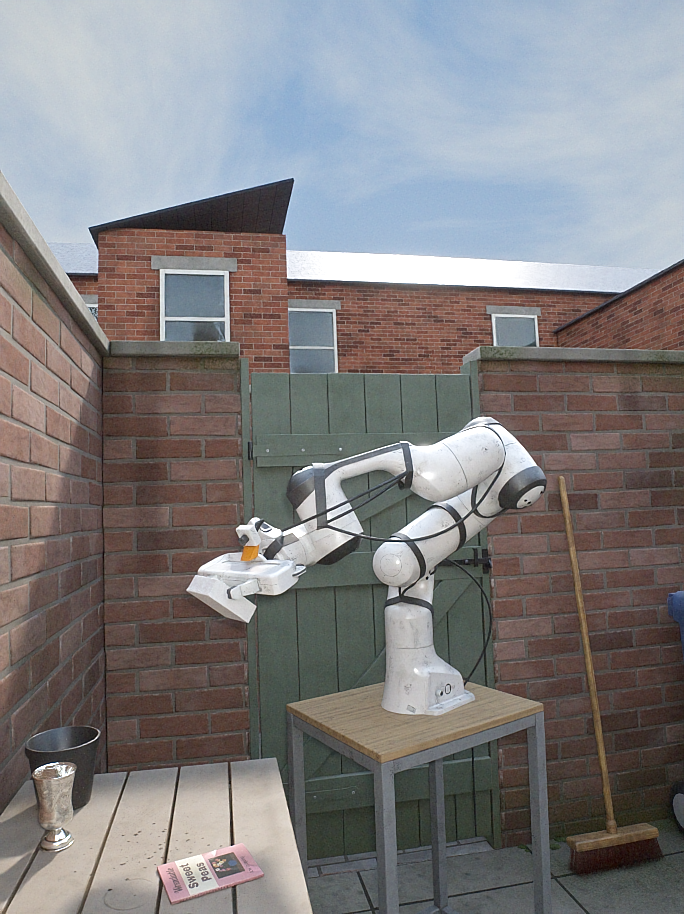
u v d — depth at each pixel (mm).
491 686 2117
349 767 2002
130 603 1919
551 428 2244
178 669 1928
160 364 2004
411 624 1338
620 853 1926
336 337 10840
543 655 2161
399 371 11033
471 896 1810
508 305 11560
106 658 1891
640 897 1752
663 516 2302
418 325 11182
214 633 1958
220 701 1943
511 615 2151
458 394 2192
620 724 2192
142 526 1947
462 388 2197
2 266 1046
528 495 1183
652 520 2291
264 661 1983
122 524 1936
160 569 1947
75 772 936
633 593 2250
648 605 2259
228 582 1060
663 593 2274
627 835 1907
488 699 1388
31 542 1196
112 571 1919
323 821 1970
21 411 1144
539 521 2203
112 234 6936
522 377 2242
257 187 7213
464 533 1313
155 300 6960
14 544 1095
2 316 1048
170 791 1001
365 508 2070
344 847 1977
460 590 2106
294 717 1380
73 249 12255
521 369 2243
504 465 1199
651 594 2264
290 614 2012
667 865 1902
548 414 2248
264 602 2000
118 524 1934
